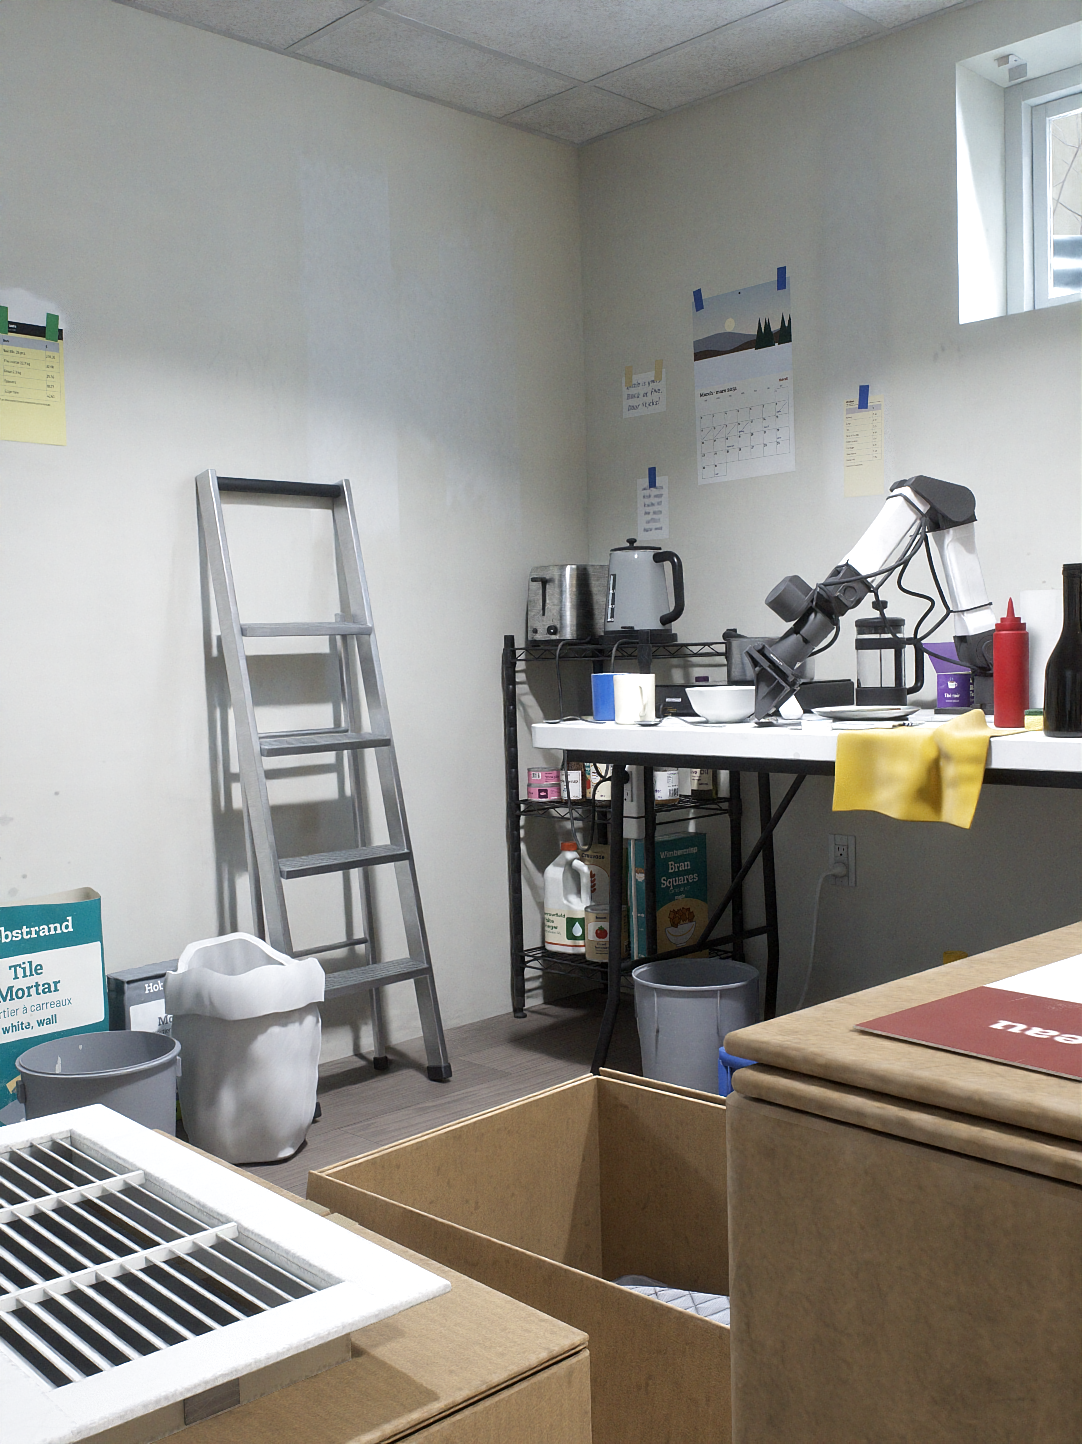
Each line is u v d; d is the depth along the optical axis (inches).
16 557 102.83
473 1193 44.68
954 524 98.35
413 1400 22.89
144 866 110.56
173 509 111.61
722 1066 99.88
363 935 125.63
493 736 135.96
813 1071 7.49
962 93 113.79
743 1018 103.67
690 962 111.18
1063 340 108.20
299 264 119.29
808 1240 7.48
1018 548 111.85
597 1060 110.08
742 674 114.10
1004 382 111.80
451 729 132.25
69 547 105.65
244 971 105.00
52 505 104.65
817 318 123.61
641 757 104.82
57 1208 30.91
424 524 129.42
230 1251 27.16
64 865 105.95
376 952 126.69
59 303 104.64
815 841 127.17
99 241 106.72
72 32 104.79
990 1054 7.26
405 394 127.53
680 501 135.70
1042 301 118.94
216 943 104.69
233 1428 22.19
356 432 123.84
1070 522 108.73
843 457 122.64
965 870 116.86
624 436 140.18
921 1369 7.01
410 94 126.92
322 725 122.04
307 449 120.31
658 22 113.78
